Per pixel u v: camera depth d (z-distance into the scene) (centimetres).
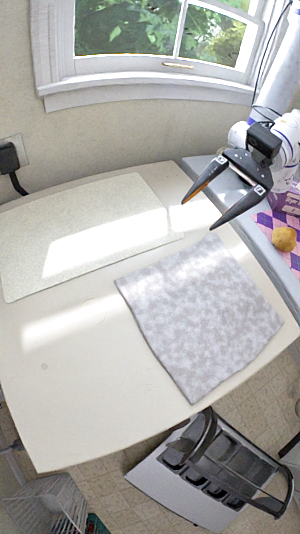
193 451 66.3
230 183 70.6
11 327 40.5
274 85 37.4
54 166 63.6
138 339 42.6
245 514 74.8
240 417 116.0
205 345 42.7
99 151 66.8
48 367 37.8
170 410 36.2
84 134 58.8
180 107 62.9
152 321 44.1
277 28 34.9
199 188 41.0
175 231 56.6
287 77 33.4
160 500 72.5
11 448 70.6
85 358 39.7
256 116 47.3
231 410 118.5
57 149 58.9
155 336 42.6
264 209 66.0
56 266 48.3
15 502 54.7
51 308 43.8
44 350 39.3
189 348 42.2
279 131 36.1
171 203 62.2
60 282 46.5
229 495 73.2
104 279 48.4
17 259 48.1
